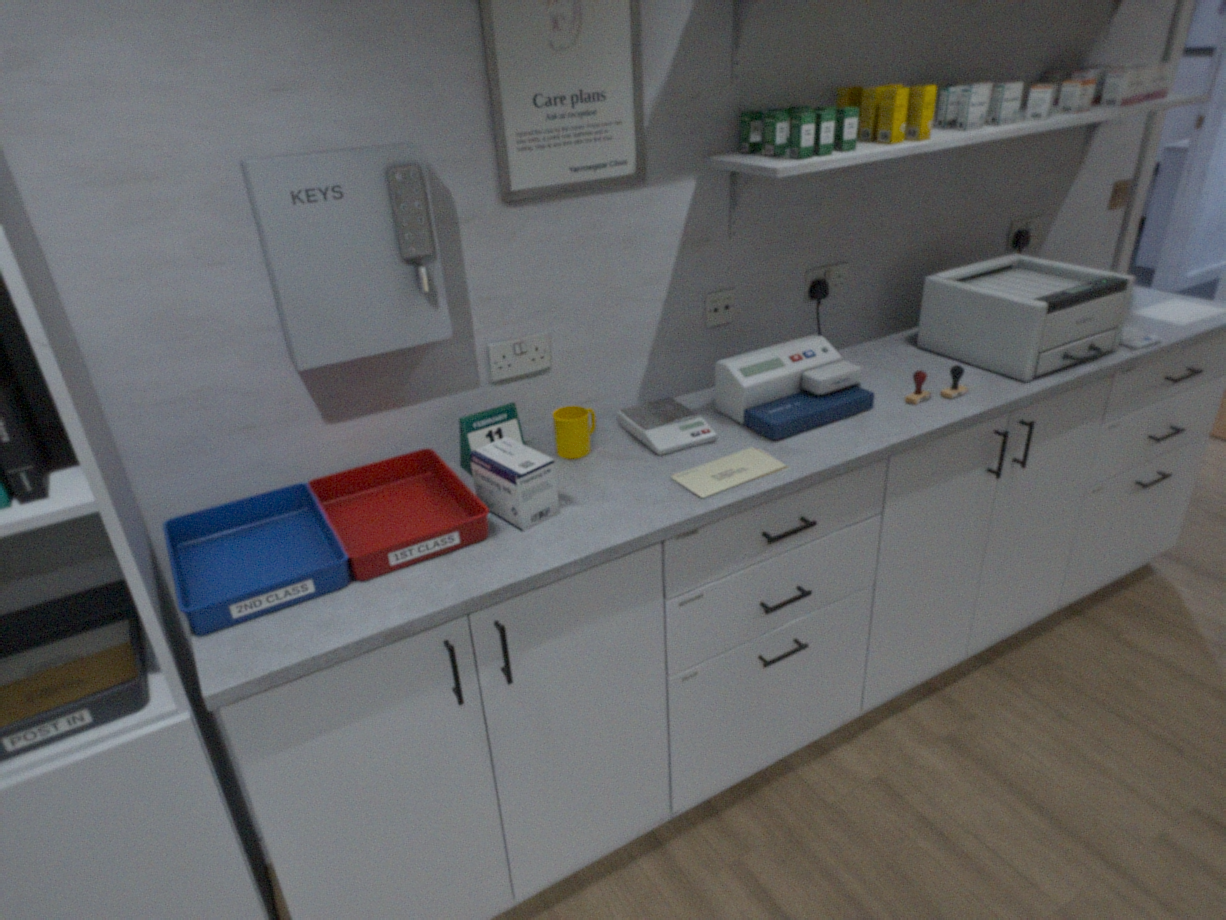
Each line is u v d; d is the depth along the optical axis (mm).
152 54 1326
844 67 1998
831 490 1795
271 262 1453
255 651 1302
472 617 1435
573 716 1656
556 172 1723
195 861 1436
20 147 1289
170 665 1302
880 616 2076
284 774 1364
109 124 1332
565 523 1587
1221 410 3602
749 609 1808
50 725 1265
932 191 2303
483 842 1661
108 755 1286
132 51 1312
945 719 2296
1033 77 2331
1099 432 2273
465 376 1802
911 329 2448
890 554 1996
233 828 1464
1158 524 2666
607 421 1993
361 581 1454
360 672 1363
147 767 1326
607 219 1832
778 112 1808
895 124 1862
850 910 1827
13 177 1298
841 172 2115
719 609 1757
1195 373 2334
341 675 1346
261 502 1637
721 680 1852
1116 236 2814
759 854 1957
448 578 1447
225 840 1450
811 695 2054
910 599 2115
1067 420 2164
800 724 2078
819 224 2144
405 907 1619
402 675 1407
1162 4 2483
